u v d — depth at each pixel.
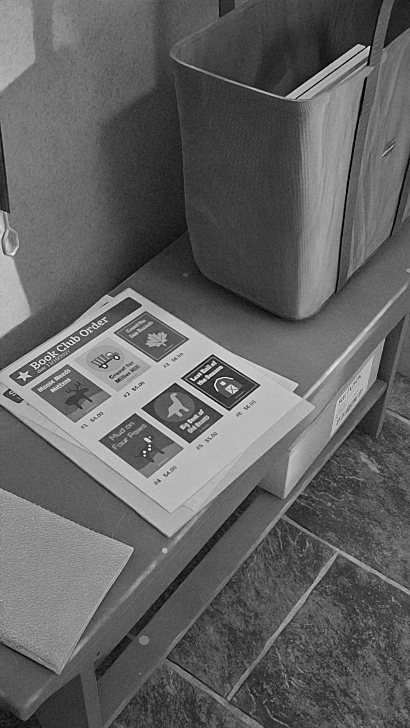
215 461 0.963
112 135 1.109
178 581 1.382
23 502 0.919
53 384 1.037
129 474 0.948
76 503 0.927
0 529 0.892
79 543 0.883
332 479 1.527
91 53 1.011
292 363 1.078
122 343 1.087
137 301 1.141
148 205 1.246
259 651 1.304
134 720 1.229
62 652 0.800
